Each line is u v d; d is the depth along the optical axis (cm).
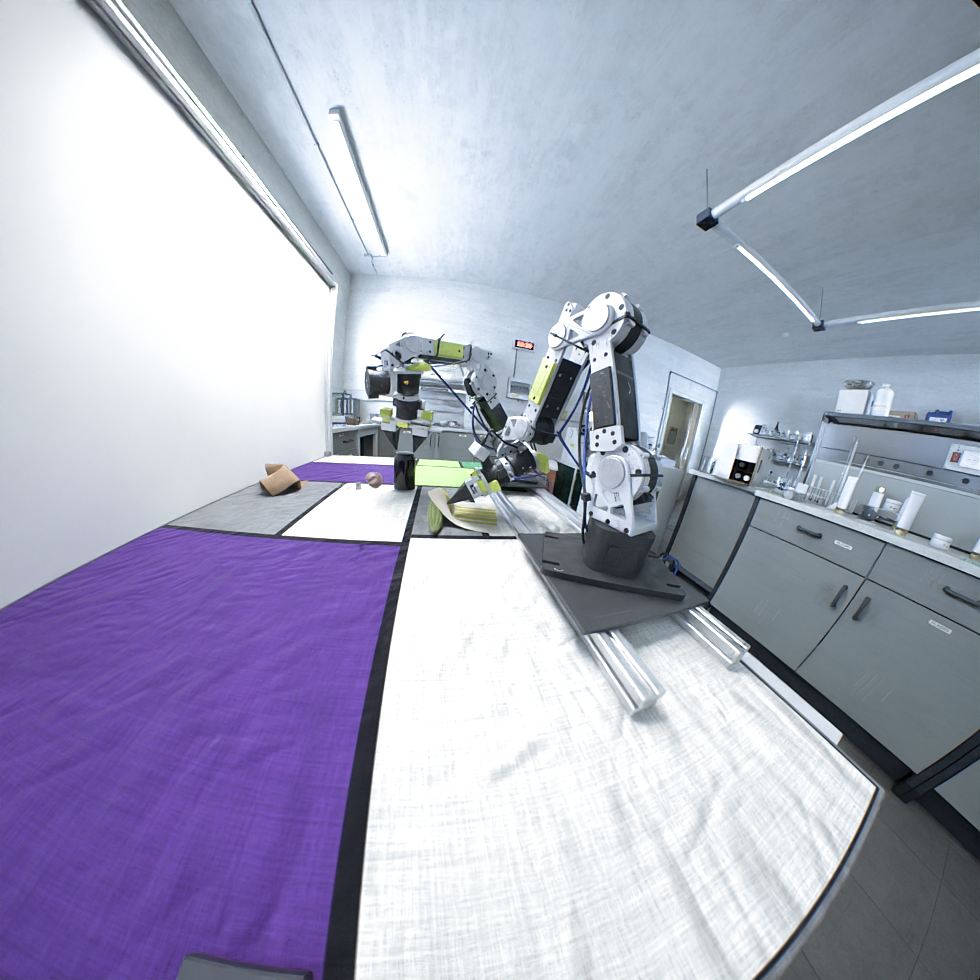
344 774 10.3
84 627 10.6
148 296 21.1
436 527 45.8
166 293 24.1
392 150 88.1
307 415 91.2
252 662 15.9
